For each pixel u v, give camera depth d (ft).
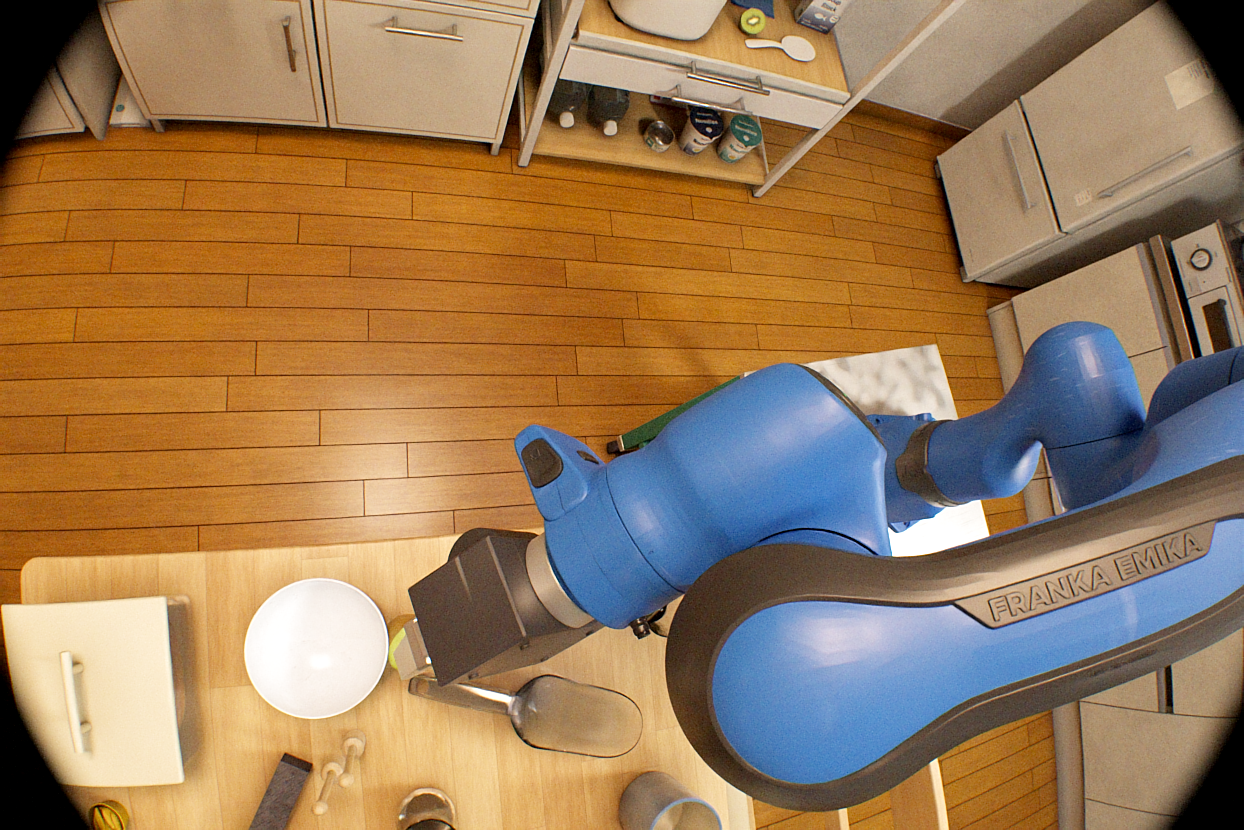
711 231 5.465
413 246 4.449
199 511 3.595
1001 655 0.602
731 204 5.616
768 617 0.650
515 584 1.050
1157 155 4.393
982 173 6.125
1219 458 0.635
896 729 0.604
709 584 0.729
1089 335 1.854
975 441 2.259
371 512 3.978
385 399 4.158
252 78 3.540
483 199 4.729
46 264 3.482
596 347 4.816
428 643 1.063
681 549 0.993
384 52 3.529
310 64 3.521
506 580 1.033
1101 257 6.018
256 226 4.062
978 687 0.603
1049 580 0.603
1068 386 1.872
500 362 4.508
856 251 6.081
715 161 5.341
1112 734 5.122
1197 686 4.379
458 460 4.252
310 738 1.698
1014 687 0.594
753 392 0.980
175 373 3.694
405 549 1.913
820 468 0.930
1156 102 4.317
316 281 4.145
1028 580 0.608
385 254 4.361
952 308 6.447
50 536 3.224
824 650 0.620
